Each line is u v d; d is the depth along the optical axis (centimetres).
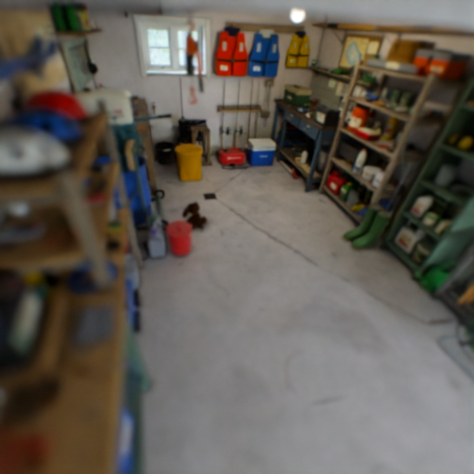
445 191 201.3
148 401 148.9
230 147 432.2
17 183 82.6
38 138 85.1
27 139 82.8
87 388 77.4
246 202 321.5
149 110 368.2
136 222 270.0
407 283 229.4
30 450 65.7
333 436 140.2
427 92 197.2
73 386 77.6
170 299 204.4
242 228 280.1
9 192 80.5
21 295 84.3
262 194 338.5
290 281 224.8
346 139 314.8
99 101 144.1
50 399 74.8
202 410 146.7
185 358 169.0
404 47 228.7
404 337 188.1
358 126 278.4
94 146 111.2
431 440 140.7
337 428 143.1
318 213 310.1
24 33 152.0
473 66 198.4
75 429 69.6
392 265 246.4
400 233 249.3
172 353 171.1
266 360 170.4
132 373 91.0
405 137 218.2
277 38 341.4
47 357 80.0
